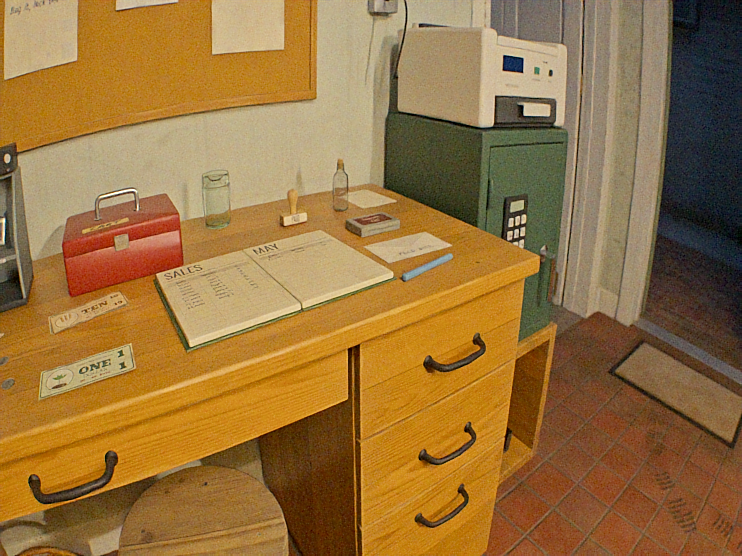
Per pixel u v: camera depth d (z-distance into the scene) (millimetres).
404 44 1258
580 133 2354
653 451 1561
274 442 1213
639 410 1787
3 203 688
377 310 718
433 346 832
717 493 1310
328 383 708
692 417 1688
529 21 2436
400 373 798
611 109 2208
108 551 1111
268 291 732
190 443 584
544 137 1219
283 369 622
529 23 2439
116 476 521
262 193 1215
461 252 936
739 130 3753
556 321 2485
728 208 4028
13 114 741
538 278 1357
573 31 2214
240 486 795
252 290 733
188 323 632
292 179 1260
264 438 1295
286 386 662
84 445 484
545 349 1482
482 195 1114
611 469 1510
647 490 1396
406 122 1300
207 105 1043
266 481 1377
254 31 1068
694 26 3904
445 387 882
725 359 2077
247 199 1193
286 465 1159
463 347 886
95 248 721
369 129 1371
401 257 901
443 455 935
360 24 1263
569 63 2279
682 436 1610
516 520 1357
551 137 1239
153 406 515
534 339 1395
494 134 1092
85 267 715
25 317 632
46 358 540
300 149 1252
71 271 698
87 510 1060
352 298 751
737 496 1270
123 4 844
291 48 1144
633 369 2037
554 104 1232
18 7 680
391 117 1354
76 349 571
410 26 1366
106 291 738
